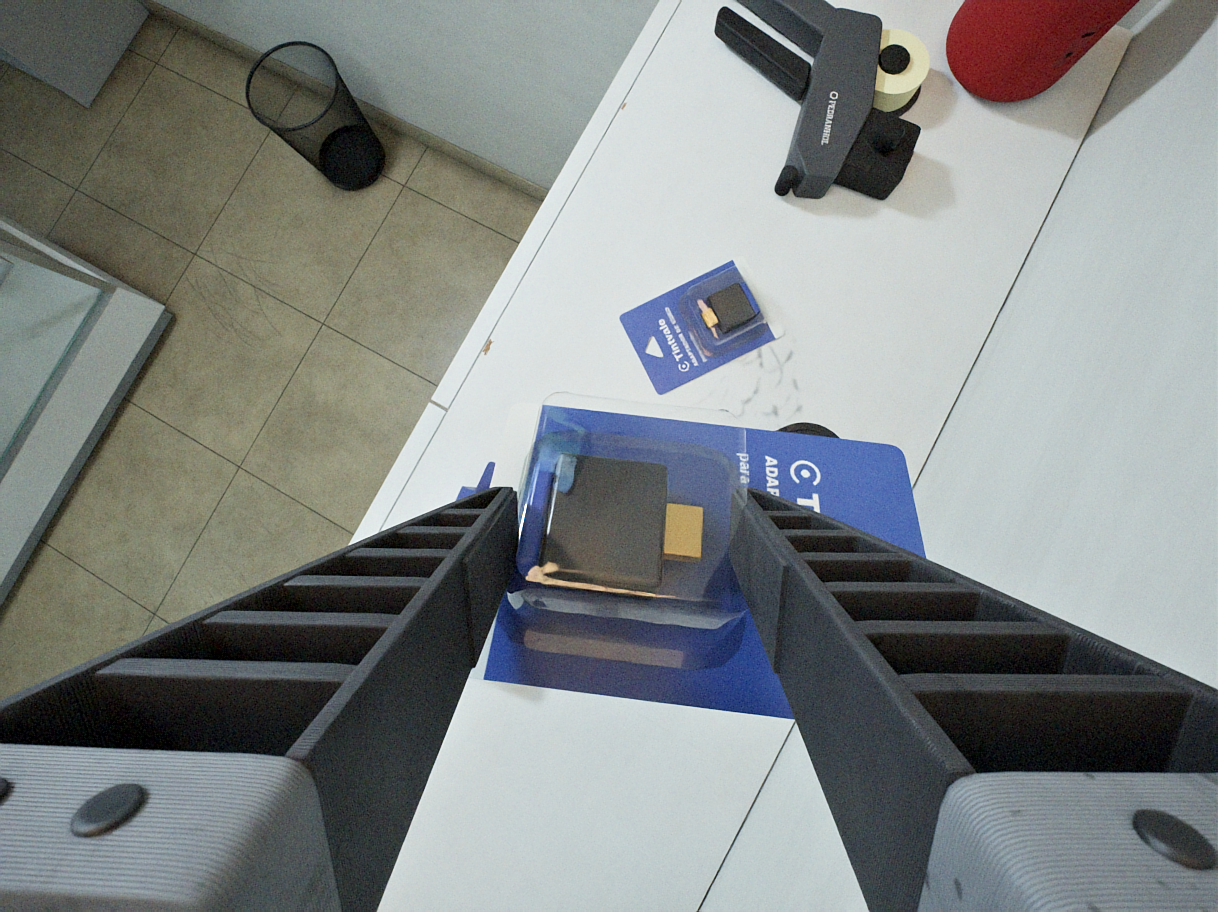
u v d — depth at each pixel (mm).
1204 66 339
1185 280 267
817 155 424
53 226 1506
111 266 1483
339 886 50
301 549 1371
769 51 444
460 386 461
